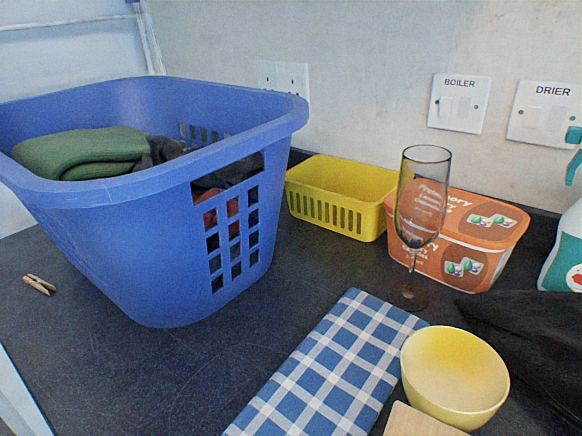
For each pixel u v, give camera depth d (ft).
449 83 1.852
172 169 1.091
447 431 1.052
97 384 1.431
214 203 1.372
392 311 1.592
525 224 1.582
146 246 1.267
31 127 2.106
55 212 1.264
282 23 2.391
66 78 3.167
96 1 3.161
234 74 2.900
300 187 2.177
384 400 1.260
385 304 1.628
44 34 2.962
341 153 2.540
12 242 2.351
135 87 2.424
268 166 1.522
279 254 2.052
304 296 1.759
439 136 2.034
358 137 2.389
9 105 2.017
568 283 1.549
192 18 2.937
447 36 1.792
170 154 1.666
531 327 1.330
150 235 1.242
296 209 2.308
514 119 1.734
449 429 1.053
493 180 1.947
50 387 1.434
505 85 1.722
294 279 1.867
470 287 1.673
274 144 1.489
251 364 1.458
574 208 1.458
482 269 1.593
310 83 2.453
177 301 1.514
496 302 1.495
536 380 1.228
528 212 1.838
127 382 1.429
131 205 1.140
